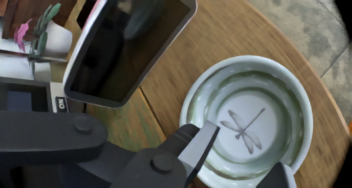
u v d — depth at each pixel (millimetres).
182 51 158
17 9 313
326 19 388
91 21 120
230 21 130
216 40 138
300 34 474
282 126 93
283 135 92
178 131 61
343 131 66
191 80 150
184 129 64
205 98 127
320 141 79
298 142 79
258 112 106
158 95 172
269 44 110
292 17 490
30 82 155
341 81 360
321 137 79
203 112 129
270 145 98
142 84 187
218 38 137
